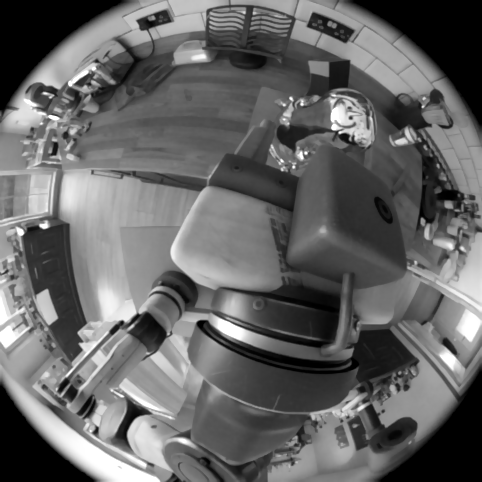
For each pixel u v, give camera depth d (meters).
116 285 1.574
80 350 1.548
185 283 0.443
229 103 0.340
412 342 1.073
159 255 0.467
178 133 0.370
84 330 0.774
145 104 0.332
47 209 1.177
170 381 1.083
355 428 0.887
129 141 0.372
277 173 0.055
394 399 0.696
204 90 0.325
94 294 1.661
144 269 0.483
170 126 0.362
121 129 0.356
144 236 0.454
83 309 1.800
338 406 0.130
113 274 1.536
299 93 0.313
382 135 0.282
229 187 0.050
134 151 0.382
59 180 1.222
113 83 0.241
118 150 0.379
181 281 0.437
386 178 0.324
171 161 0.394
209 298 0.497
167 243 0.456
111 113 0.330
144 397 0.829
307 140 0.080
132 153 0.384
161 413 1.312
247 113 0.349
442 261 0.404
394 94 0.160
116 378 0.162
